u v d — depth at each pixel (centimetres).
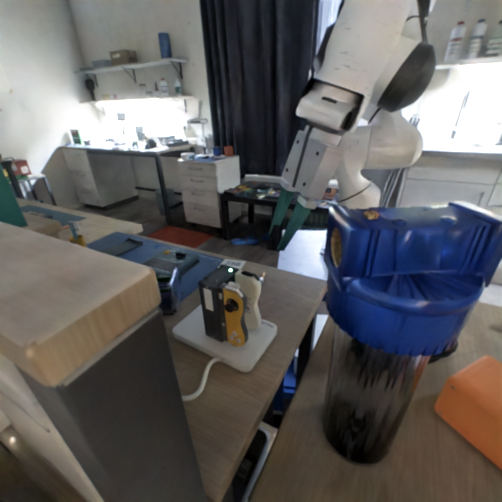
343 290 22.2
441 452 34.3
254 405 36.3
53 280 12.7
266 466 33.6
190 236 273.2
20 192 254.0
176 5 257.4
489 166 158.9
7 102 283.6
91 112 359.0
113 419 13.2
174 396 17.4
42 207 125.8
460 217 21.6
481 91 187.2
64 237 94.6
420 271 22.0
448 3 177.3
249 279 40.6
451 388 35.2
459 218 21.4
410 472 32.6
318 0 200.9
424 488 31.2
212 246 253.3
